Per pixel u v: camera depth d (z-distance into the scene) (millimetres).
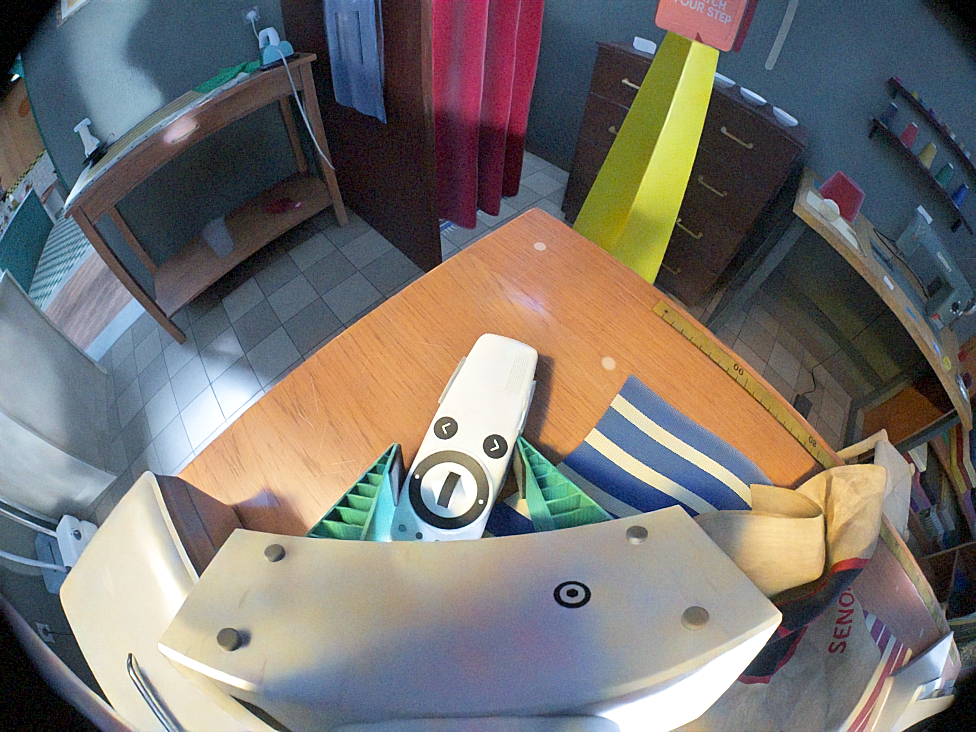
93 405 799
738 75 908
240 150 1205
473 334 244
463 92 787
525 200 1728
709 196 1023
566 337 249
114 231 840
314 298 1312
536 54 841
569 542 81
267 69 766
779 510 157
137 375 1024
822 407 1242
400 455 179
